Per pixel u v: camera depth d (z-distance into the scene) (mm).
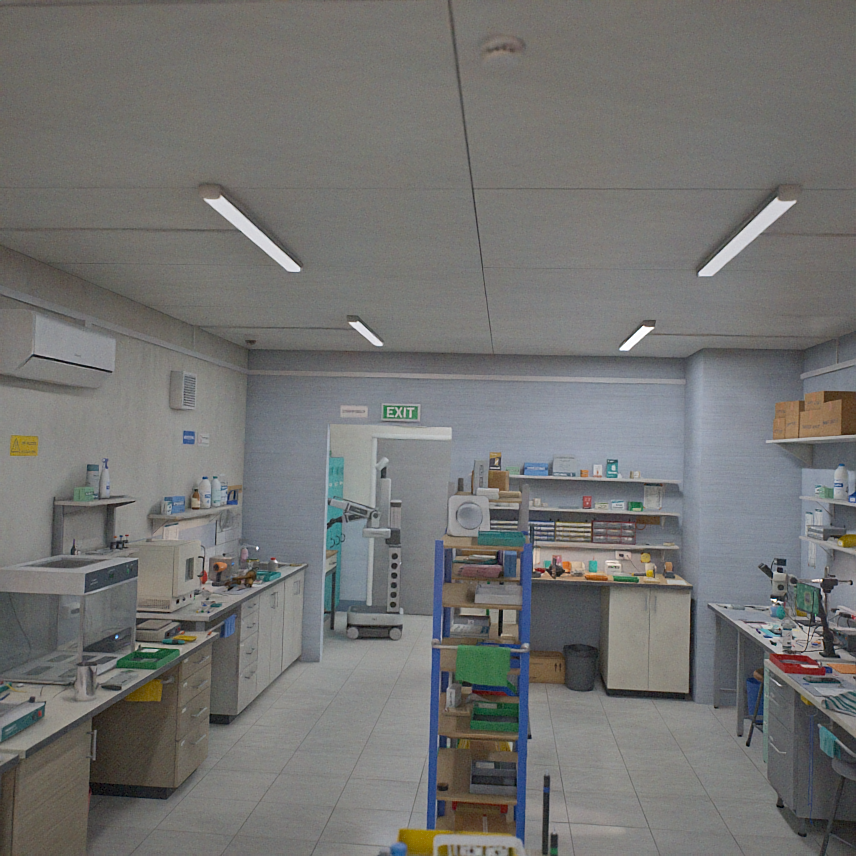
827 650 4799
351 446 9970
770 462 6576
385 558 9887
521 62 1951
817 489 5919
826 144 2389
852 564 5561
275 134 2439
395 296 4890
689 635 6620
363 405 7545
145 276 4539
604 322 5588
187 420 6253
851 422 5044
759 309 4946
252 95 2175
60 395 4470
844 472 5517
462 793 3514
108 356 4566
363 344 7096
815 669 4385
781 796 4489
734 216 3110
